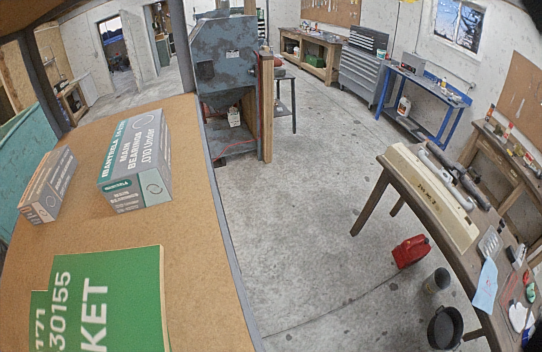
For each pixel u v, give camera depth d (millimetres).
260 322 1172
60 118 419
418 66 1961
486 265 482
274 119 2893
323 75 3762
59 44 2924
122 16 2918
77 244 209
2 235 665
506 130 1069
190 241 220
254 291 1331
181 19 388
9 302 118
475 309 456
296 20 4766
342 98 3411
